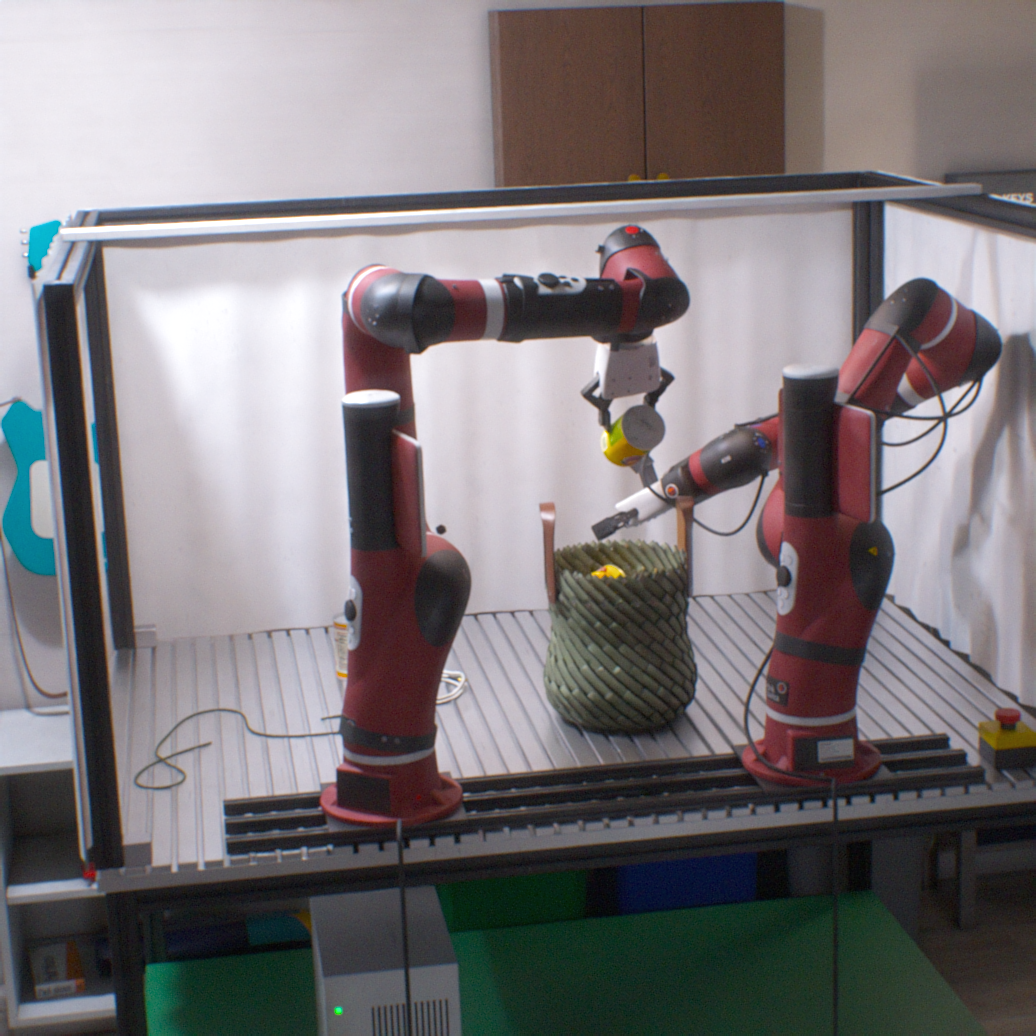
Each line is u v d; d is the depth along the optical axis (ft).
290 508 13.133
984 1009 14.070
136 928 9.750
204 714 11.723
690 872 14.480
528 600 13.514
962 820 10.359
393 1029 11.099
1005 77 14.832
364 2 13.902
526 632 13.045
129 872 9.647
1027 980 14.459
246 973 13.273
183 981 13.194
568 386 13.230
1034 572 11.212
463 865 9.985
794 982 12.890
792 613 10.119
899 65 14.670
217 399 12.883
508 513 13.370
